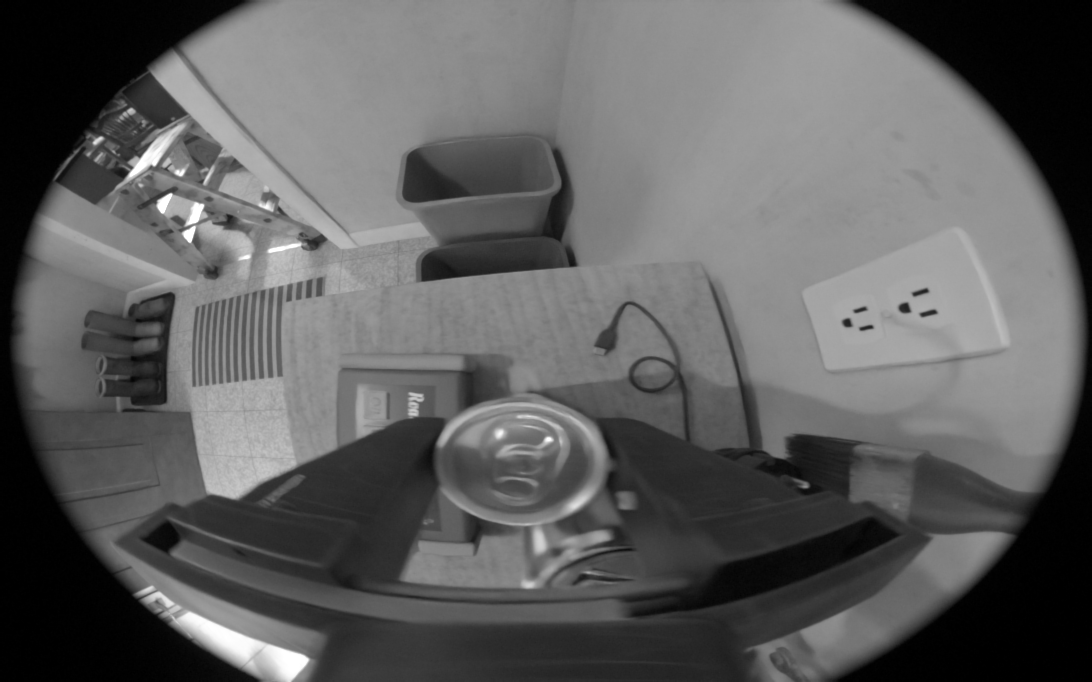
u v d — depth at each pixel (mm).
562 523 96
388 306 234
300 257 1178
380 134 626
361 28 281
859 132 94
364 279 1169
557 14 322
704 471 72
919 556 72
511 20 332
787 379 205
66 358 556
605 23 257
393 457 77
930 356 94
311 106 460
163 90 488
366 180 808
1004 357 59
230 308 1096
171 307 1059
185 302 1087
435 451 93
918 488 71
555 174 658
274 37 225
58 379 492
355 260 1187
